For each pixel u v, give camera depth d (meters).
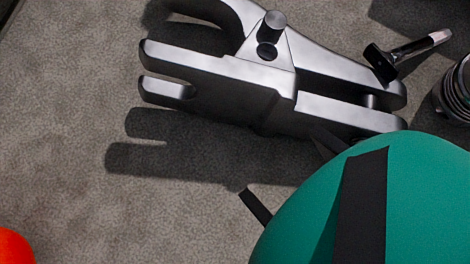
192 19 0.314
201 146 0.293
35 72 0.303
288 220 0.114
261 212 0.137
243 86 0.247
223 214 0.284
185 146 0.293
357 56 0.310
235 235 0.281
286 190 0.288
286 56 0.263
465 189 0.099
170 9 0.296
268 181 0.289
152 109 0.299
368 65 0.309
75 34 0.310
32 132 0.293
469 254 0.086
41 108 0.297
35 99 0.298
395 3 0.320
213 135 0.295
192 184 0.288
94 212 0.282
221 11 0.287
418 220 0.095
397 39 0.314
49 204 0.283
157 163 0.290
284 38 0.268
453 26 0.317
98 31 0.311
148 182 0.287
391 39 0.314
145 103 0.299
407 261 0.090
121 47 0.308
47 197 0.284
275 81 0.246
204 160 0.291
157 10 0.315
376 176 0.105
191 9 0.292
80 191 0.285
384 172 0.105
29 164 0.288
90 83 0.302
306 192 0.115
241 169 0.291
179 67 0.241
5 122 0.294
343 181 0.109
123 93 0.301
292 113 0.257
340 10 0.318
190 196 0.286
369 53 0.281
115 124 0.296
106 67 0.305
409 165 0.108
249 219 0.283
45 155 0.290
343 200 0.103
